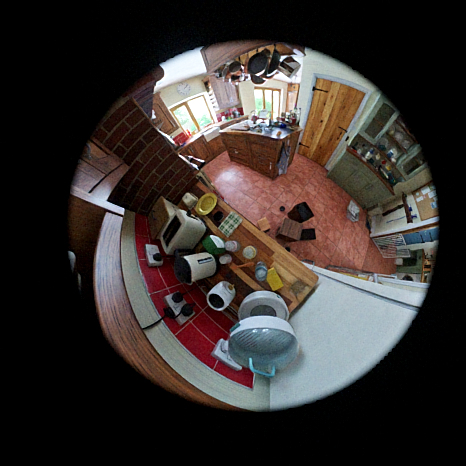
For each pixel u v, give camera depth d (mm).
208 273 366
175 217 373
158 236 372
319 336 129
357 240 1094
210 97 787
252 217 1496
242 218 527
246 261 454
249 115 1753
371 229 1045
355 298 136
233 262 460
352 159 785
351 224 1207
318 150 1424
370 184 760
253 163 1601
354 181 1051
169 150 323
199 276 305
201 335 170
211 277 425
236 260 461
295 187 1577
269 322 171
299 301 350
